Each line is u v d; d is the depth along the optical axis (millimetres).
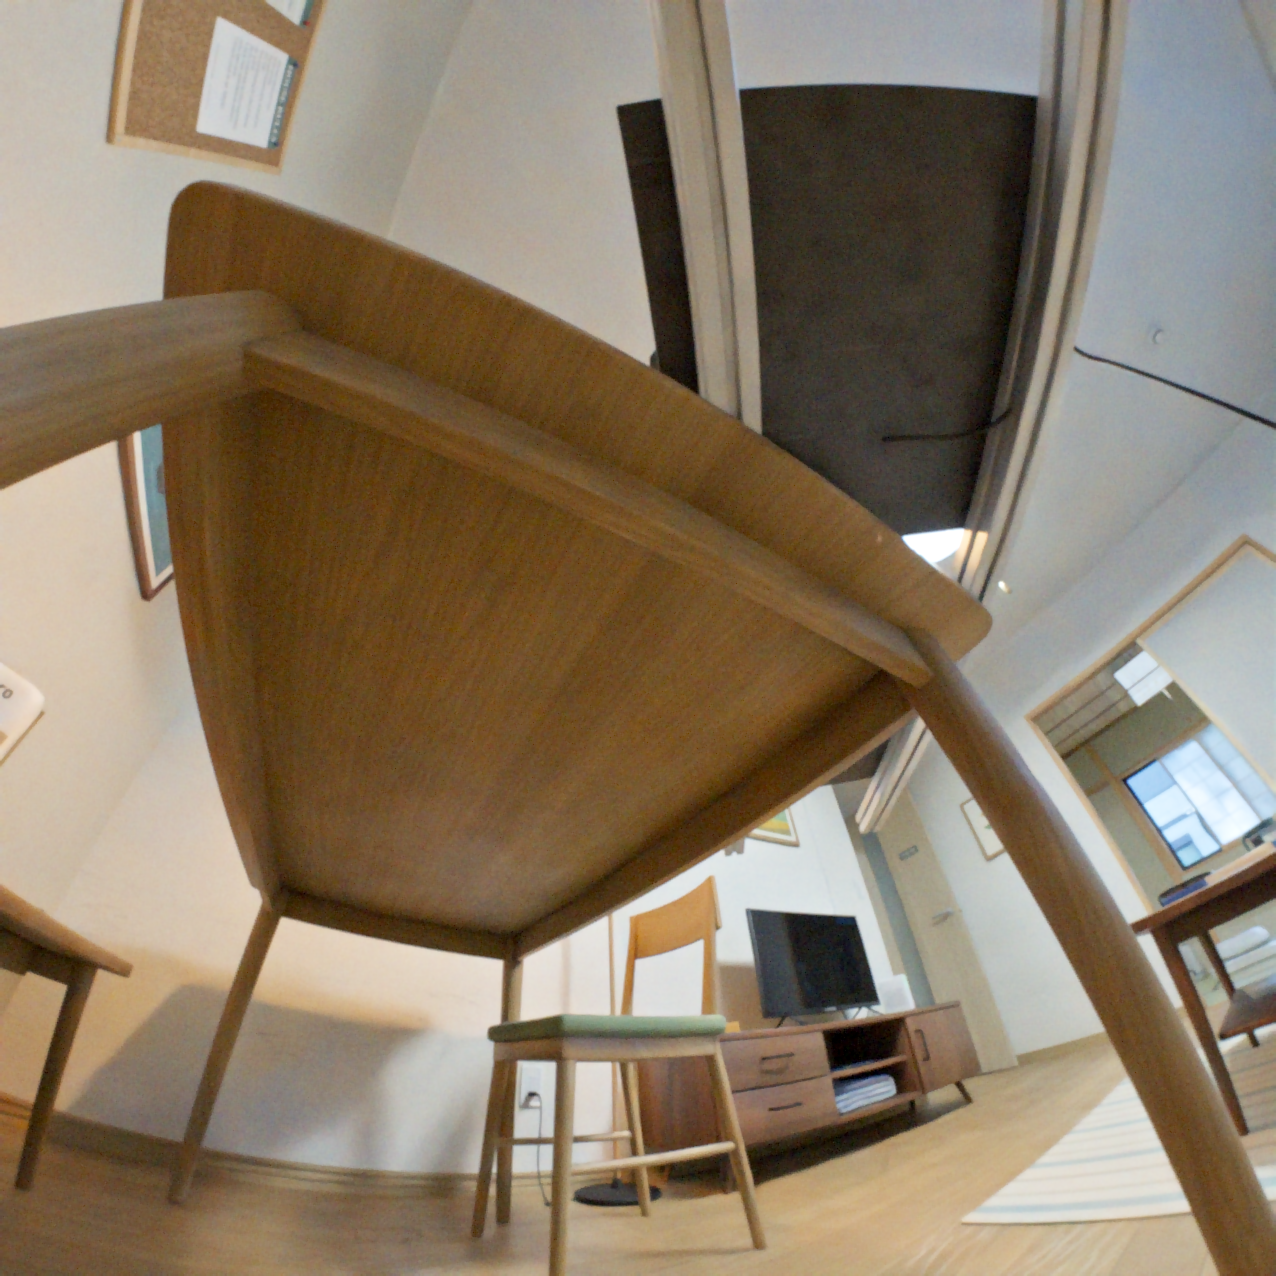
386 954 1237
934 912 2660
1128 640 2172
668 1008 1517
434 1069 1079
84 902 880
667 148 234
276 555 367
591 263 1541
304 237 213
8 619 572
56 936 430
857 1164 943
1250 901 475
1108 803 3595
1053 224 218
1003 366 317
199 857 1130
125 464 744
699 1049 786
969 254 264
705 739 557
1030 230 239
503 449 257
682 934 1145
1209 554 1811
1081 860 250
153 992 854
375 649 446
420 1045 1107
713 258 255
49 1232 267
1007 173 220
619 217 1428
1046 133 189
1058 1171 512
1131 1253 240
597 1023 726
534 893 924
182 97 424
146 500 851
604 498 279
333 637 434
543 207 1396
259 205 196
